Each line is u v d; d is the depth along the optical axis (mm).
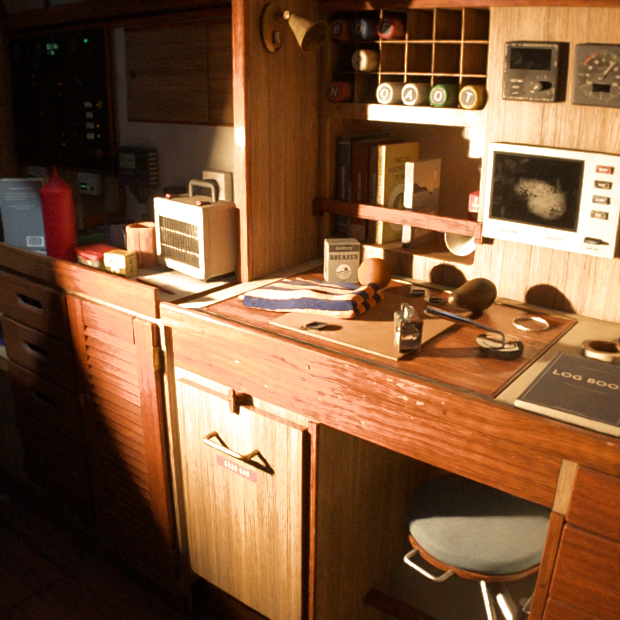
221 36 1686
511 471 944
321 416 1151
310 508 1219
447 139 1645
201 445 1360
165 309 1295
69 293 1563
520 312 1317
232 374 1268
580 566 891
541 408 907
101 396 1560
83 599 1658
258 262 1517
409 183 1515
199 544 1467
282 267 1589
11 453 2051
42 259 1569
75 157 2165
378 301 1340
